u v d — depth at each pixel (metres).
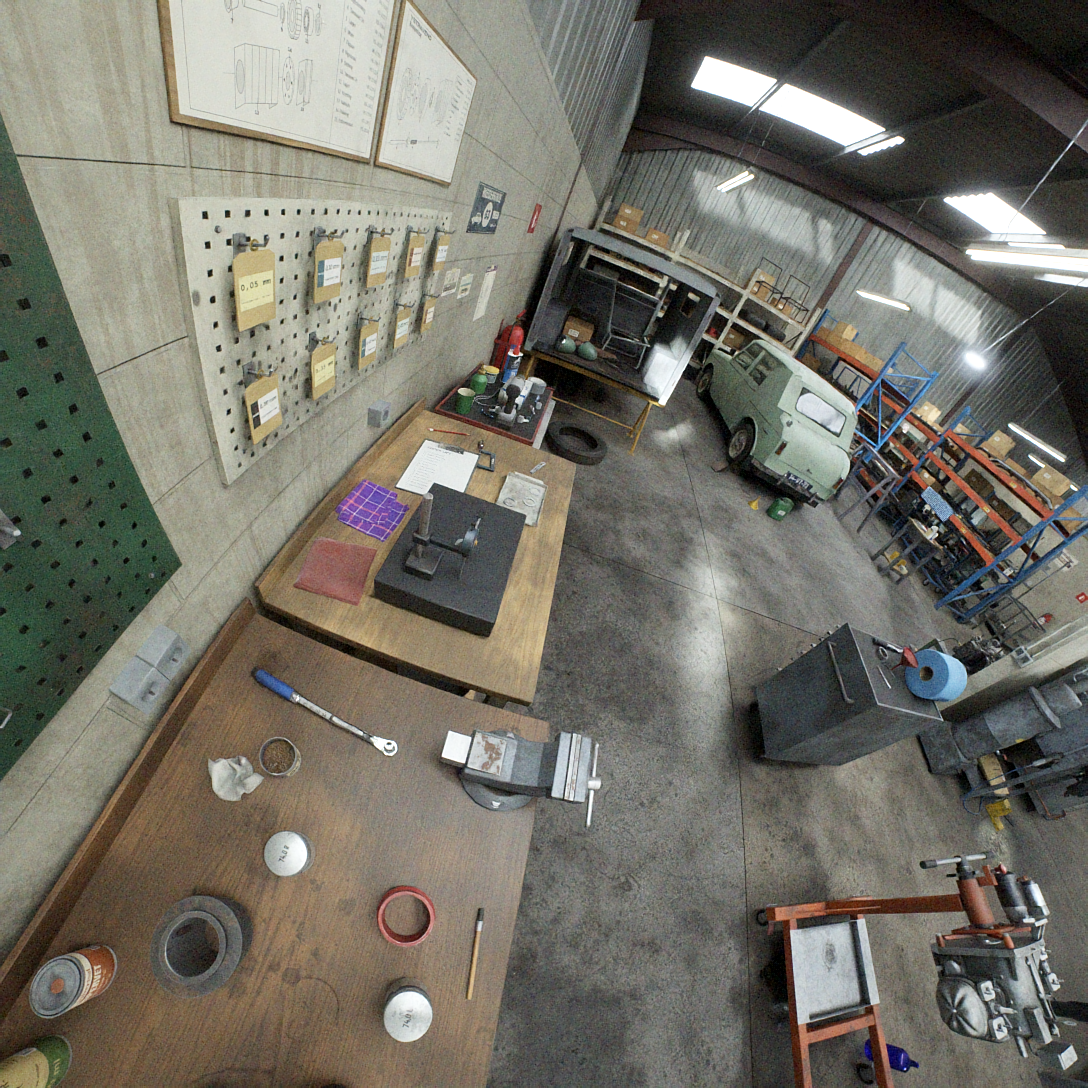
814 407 4.602
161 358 0.350
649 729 1.851
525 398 1.888
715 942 1.142
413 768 0.666
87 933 0.270
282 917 0.404
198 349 0.391
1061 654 1.565
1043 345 4.908
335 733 0.655
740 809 1.641
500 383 1.981
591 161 2.816
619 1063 0.770
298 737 0.620
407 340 1.116
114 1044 0.207
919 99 2.024
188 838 0.420
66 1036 0.189
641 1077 0.743
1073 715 1.496
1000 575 6.392
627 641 2.210
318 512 0.936
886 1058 0.734
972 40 1.104
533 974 0.951
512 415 1.631
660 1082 0.736
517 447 1.547
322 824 0.533
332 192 0.494
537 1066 0.729
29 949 0.212
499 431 1.622
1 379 0.175
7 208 0.132
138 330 0.301
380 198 0.628
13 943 0.213
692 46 2.621
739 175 3.289
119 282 0.253
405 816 0.597
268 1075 0.252
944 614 4.541
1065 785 1.911
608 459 3.595
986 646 2.256
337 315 0.693
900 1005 0.972
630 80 2.588
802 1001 0.889
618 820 1.476
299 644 0.747
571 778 0.602
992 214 3.096
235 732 0.573
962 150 2.372
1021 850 1.792
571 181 2.432
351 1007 0.348
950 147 2.416
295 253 0.481
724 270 6.253
